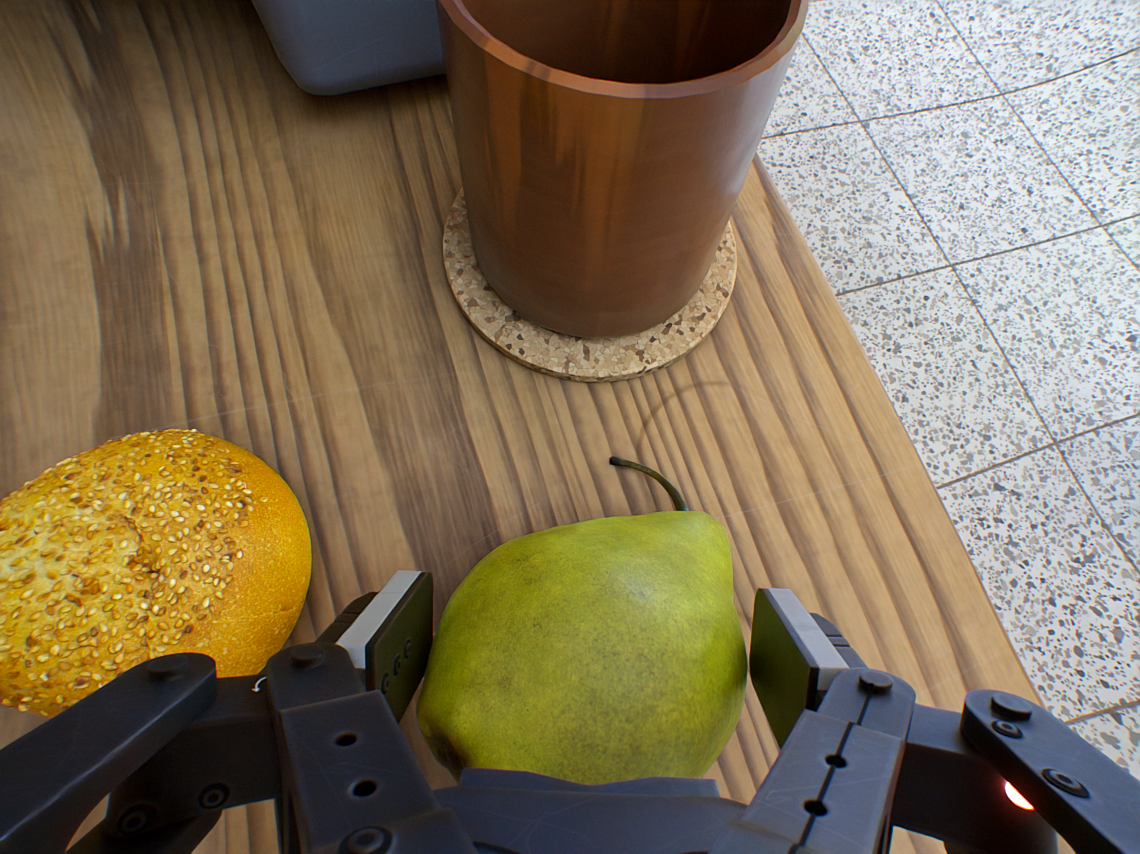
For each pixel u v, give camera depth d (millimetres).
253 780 90
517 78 121
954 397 871
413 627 127
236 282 210
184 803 88
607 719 114
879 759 71
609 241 157
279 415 195
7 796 70
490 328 205
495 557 141
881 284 932
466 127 148
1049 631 761
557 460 197
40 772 73
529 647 121
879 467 205
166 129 231
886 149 1033
